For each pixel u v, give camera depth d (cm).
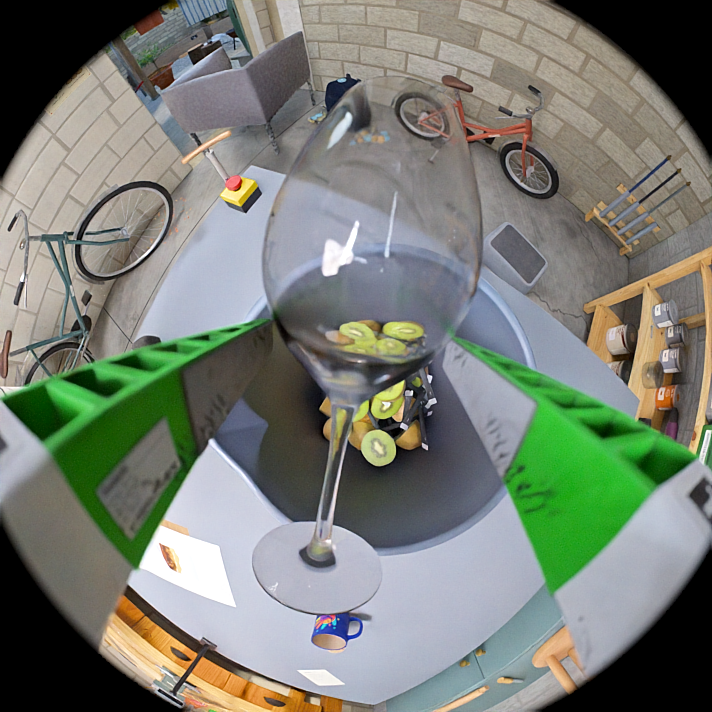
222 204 56.3
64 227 71.3
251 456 24.5
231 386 6.6
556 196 131.3
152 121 83.0
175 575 44.8
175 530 46.9
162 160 112.7
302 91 149.2
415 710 27.9
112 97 44.2
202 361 5.0
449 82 78.8
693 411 45.2
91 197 79.7
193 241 55.3
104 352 127.3
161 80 156.6
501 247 104.0
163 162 114.6
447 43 70.9
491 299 23.9
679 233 66.7
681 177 39.5
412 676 38.4
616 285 123.2
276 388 33.1
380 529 24.4
